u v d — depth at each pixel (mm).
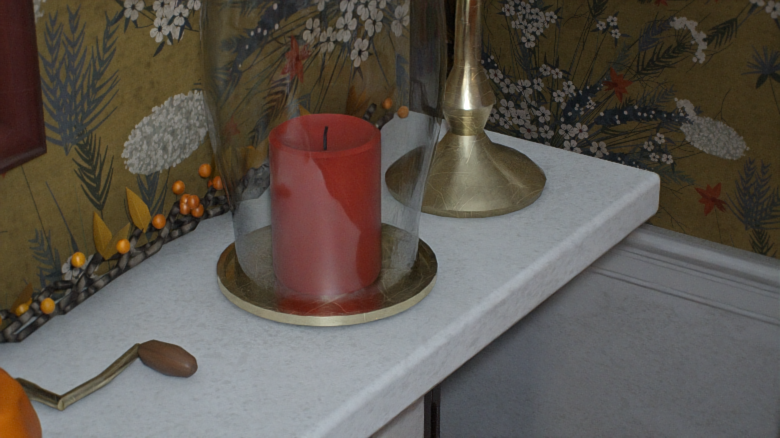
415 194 1142
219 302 1029
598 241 1136
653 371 2090
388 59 1277
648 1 1915
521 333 2184
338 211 1004
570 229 1117
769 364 1994
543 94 2037
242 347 981
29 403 845
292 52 1176
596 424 2168
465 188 1135
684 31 1903
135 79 1049
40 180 1001
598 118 2006
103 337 991
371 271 1035
